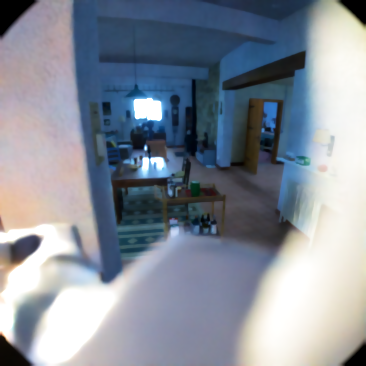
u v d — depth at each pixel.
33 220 0.773
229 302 0.122
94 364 0.085
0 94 0.611
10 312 0.154
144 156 8.325
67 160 0.727
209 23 2.688
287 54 2.932
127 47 4.543
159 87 9.554
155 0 2.369
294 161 2.874
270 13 2.788
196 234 0.195
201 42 4.297
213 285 0.135
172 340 0.099
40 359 0.084
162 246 0.180
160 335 0.101
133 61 5.884
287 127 6.732
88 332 0.101
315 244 0.053
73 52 0.624
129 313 0.114
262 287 0.132
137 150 9.703
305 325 0.057
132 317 0.111
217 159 6.642
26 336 0.147
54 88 0.644
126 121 9.785
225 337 0.100
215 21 2.706
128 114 9.515
